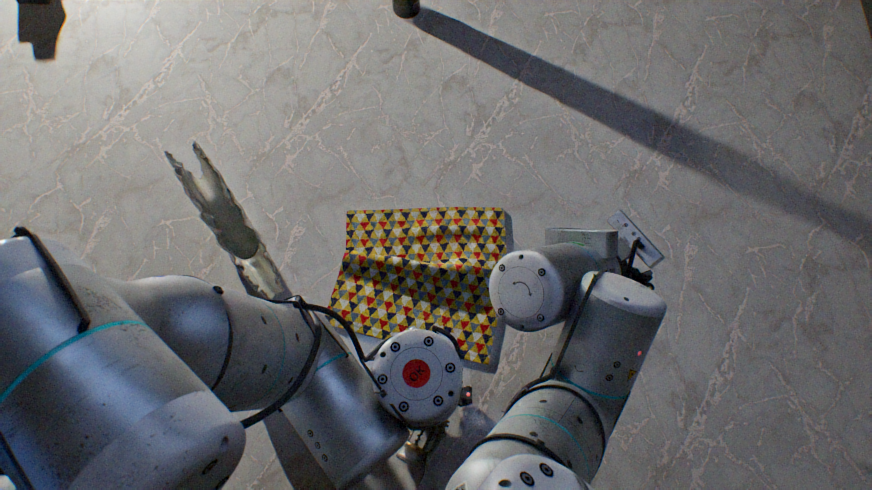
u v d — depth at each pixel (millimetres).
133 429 310
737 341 1079
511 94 1275
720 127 1252
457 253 1130
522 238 1149
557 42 1330
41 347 323
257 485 976
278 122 1239
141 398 321
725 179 1205
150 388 327
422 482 982
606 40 1334
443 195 1181
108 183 1180
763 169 1215
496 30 1340
